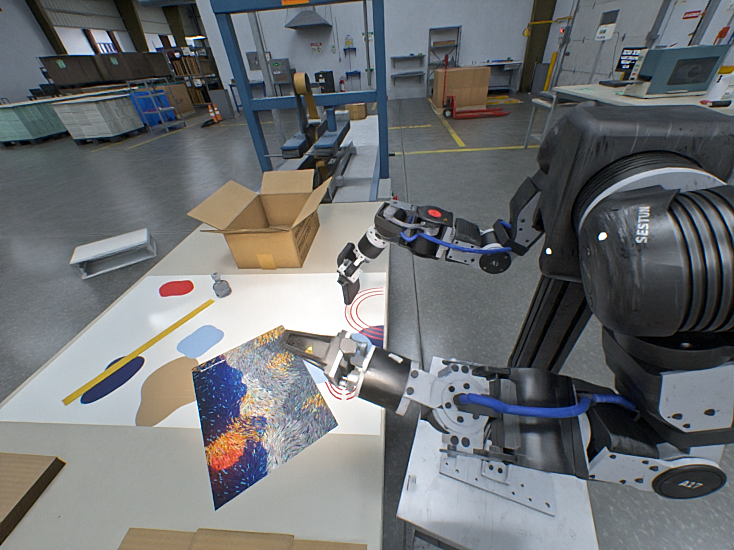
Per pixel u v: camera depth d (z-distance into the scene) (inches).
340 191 55.09
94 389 23.49
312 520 15.91
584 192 10.75
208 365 24.61
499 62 338.75
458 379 10.90
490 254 20.88
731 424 9.22
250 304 30.56
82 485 18.02
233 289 32.81
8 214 140.82
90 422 21.26
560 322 16.27
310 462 18.21
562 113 244.82
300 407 21.09
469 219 105.54
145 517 16.51
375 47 52.00
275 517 16.12
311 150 72.40
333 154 54.15
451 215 22.00
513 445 10.46
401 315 69.30
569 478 26.42
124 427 20.81
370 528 15.48
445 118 261.37
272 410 21.05
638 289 6.98
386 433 48.00
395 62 367.45
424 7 333.96
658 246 6.76
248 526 15.88
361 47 360.23
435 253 23.29
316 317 28.37
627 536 36.26
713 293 6.48
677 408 9.05
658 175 8.58
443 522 24.55
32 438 20.62
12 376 62.48
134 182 168.92
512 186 127.21
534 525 24.02
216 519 16.22
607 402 11.37
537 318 16.75
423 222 22.21
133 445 19.76
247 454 18.80
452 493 26.11
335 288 31.74
